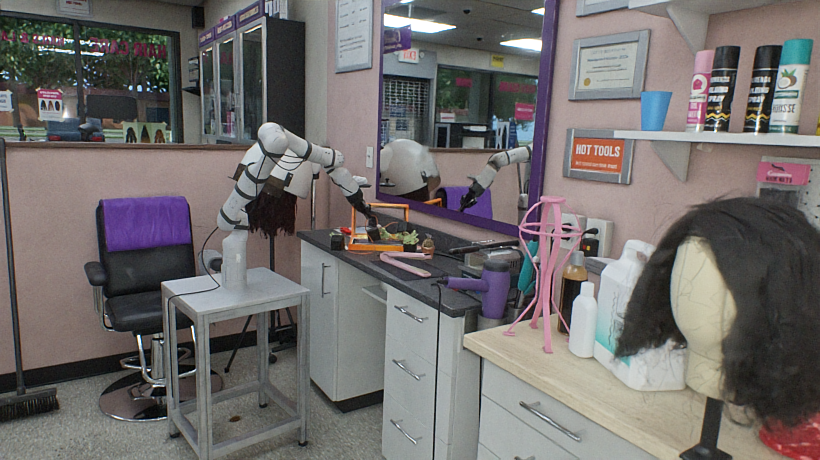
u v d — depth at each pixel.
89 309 2.763
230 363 2.924
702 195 1.382
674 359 1.044
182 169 2.886
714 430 0.816
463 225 2.239
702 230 0.722
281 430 2.189
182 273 2.793
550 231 1.832
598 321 1.183
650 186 1.505
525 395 1.242
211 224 3.022
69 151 2.591
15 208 2.515
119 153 2.708
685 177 1.410
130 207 2.626
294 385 2.810
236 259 2.113
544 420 1.136
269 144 1.853
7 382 2.621
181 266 2.789
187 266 2.809
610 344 1.132
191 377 2.788
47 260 2.623
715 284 0.713
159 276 2.721
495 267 1.552
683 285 0.751
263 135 1.870
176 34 6.153
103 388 2.701
